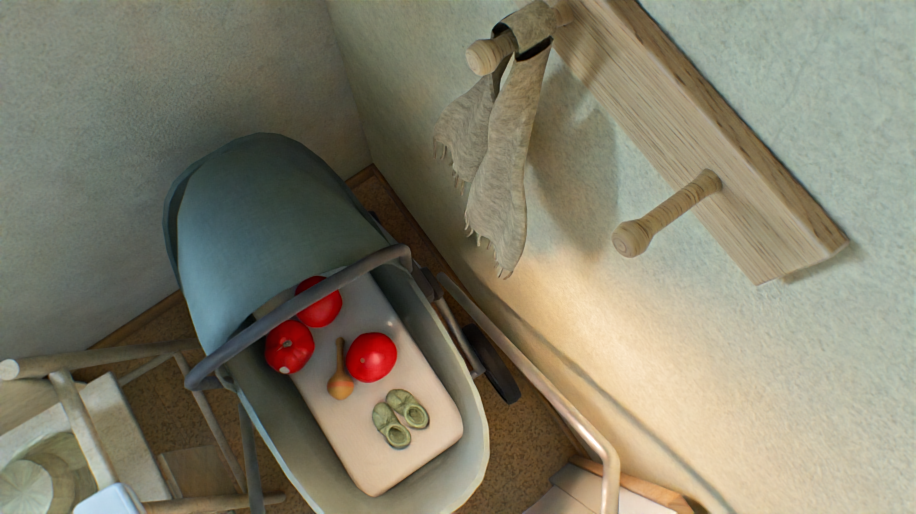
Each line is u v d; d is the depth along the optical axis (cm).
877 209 32.5
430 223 165.1
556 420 175.0
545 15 40.6
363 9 95.1
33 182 106.5
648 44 38.1
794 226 35.9
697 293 56.0
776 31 31.2
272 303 133.2
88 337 168.7
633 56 39.5
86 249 133.2
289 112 137.9
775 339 49.1
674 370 72.9
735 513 86.1
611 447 87.8
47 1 80.7
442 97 87.2
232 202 92.8
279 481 172.5
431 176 126.8
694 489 97.1
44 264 128.3
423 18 74.5
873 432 45.2
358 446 126.3
